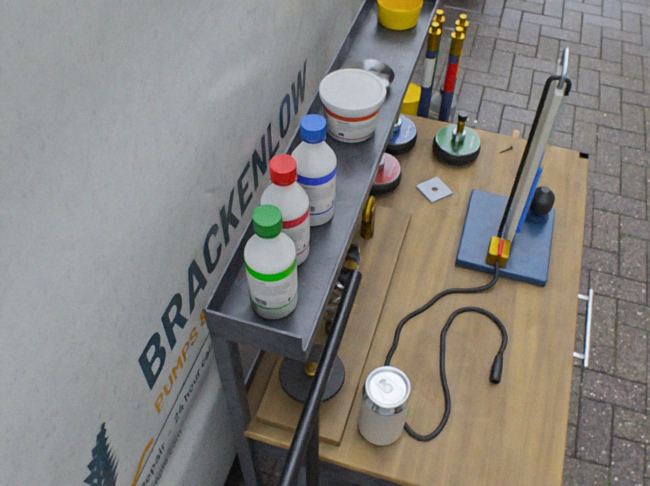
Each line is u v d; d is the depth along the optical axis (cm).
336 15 118.2
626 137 268.5
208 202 80.0
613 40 314.5
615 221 238.3
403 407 86.4
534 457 93.4
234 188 87.5
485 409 98.2
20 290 49.9
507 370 102.5
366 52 110.3
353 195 89.0
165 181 68.0
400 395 86.5
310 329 75.4
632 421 188.1
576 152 134.8
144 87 61.3
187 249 77.1
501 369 100.8
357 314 106.6
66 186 52.9
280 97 97.9
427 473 91.9
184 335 82.9
